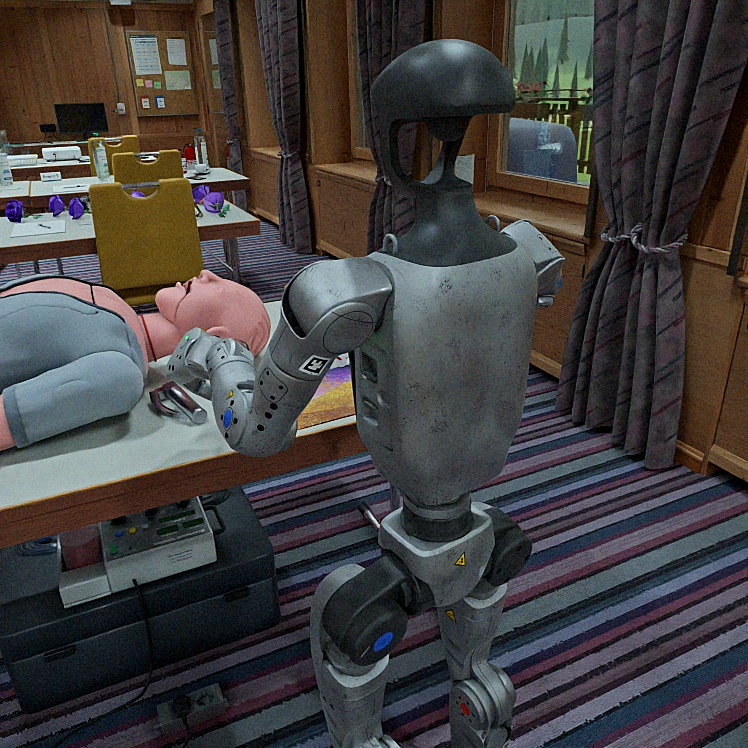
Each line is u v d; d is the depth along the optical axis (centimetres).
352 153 505.6
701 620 167.3
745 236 196.5
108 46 748.1
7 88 721.4
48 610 142.9
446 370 66.4
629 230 219.6
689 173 194.3
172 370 93.1
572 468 233.9
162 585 149.3
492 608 99.2
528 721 142.0
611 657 157.2
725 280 205.4
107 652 148.7
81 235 267.7
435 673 154.1
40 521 96.5
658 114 196.5
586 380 252.9
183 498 105.5
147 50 763.3
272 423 68.6
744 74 187.0
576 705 145.4
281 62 475.3
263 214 659.6
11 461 104.9
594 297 236.5
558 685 150.3
